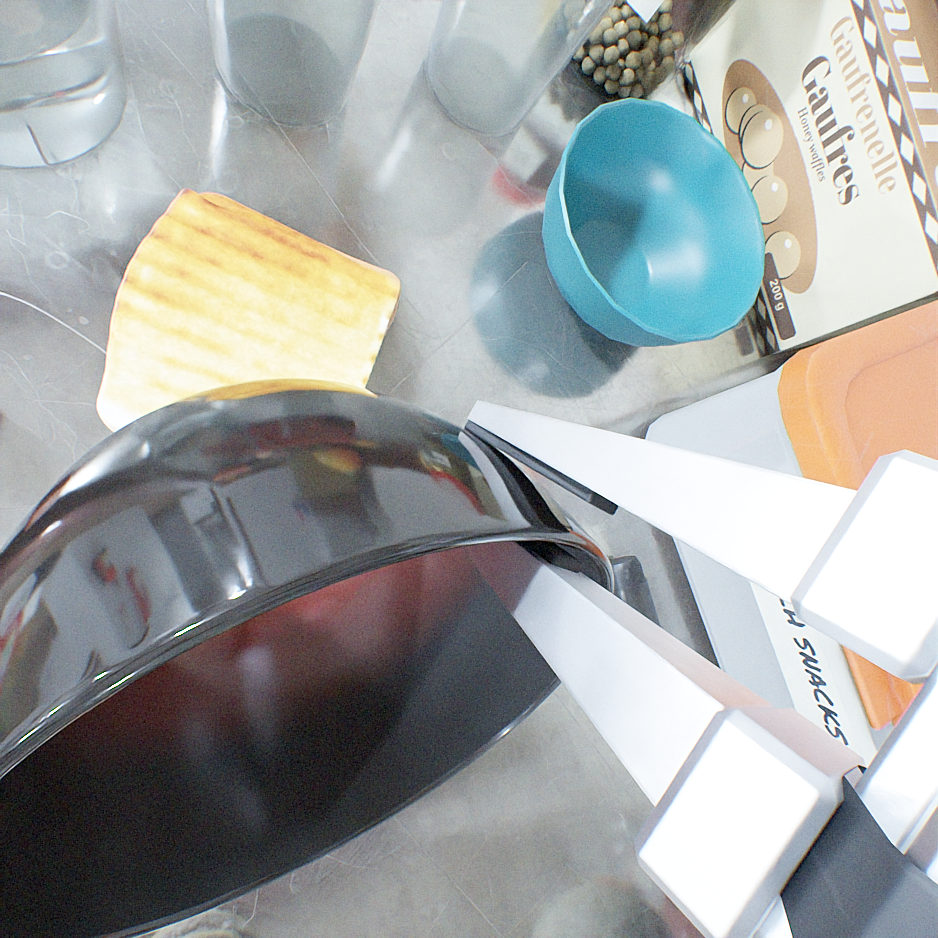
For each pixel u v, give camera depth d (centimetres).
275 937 22.2
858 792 5.5
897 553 5.2
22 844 10.0
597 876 27.5
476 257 29.6
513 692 15.0
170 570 6.2
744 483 6.7
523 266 30.6
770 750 5.4
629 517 31.0
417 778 15.3
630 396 32.1
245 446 7.7
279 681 16.2
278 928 22.3
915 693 20.9
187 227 22.4
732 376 35.1
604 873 27.7
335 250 25.0
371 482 7.3
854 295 31.2
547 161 32.1
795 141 31.9
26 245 22.2
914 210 27.8
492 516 7.6
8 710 5.8
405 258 28.1
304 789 14.9
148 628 5.8
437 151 29.5
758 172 34.3
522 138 31.6
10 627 6.5
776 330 35.8
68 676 5.7
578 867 27.2
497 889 25.7
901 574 5.1
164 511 6.8
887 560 5.2
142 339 21.3
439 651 16.4
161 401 21.2
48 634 6.1
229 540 6.4
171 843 12.7
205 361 22.0
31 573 6.9
